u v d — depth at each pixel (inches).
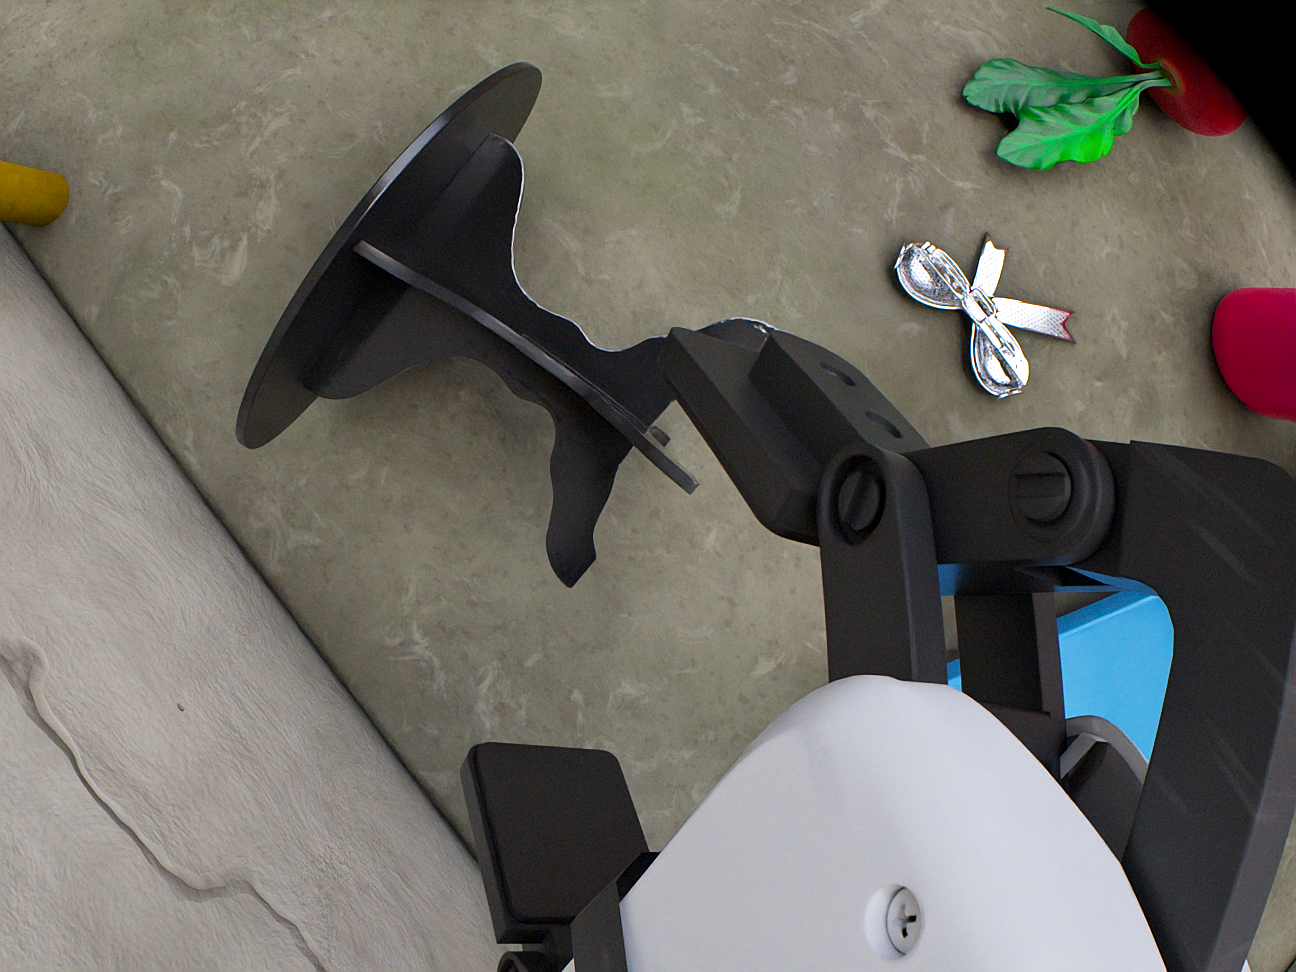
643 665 11.34
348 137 9.41
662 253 9.42
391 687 12.02
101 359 11.29
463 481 10.87
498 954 12.14
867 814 2.51
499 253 8.06
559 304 9.87
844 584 3.36
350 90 9.15
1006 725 3.16
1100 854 2.27
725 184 8.94
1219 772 1.99
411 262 7.79
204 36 9.00
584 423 8.67
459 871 12.49
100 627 8.60
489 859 6.35
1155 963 2.05
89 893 6.77
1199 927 2.00
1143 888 2.24
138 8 8.87
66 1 8.86
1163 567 2.20
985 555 2.90
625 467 10.48
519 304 8.26
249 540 11.58
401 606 11.59
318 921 9.19
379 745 12.47
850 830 2.57
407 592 11.51
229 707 9.87
